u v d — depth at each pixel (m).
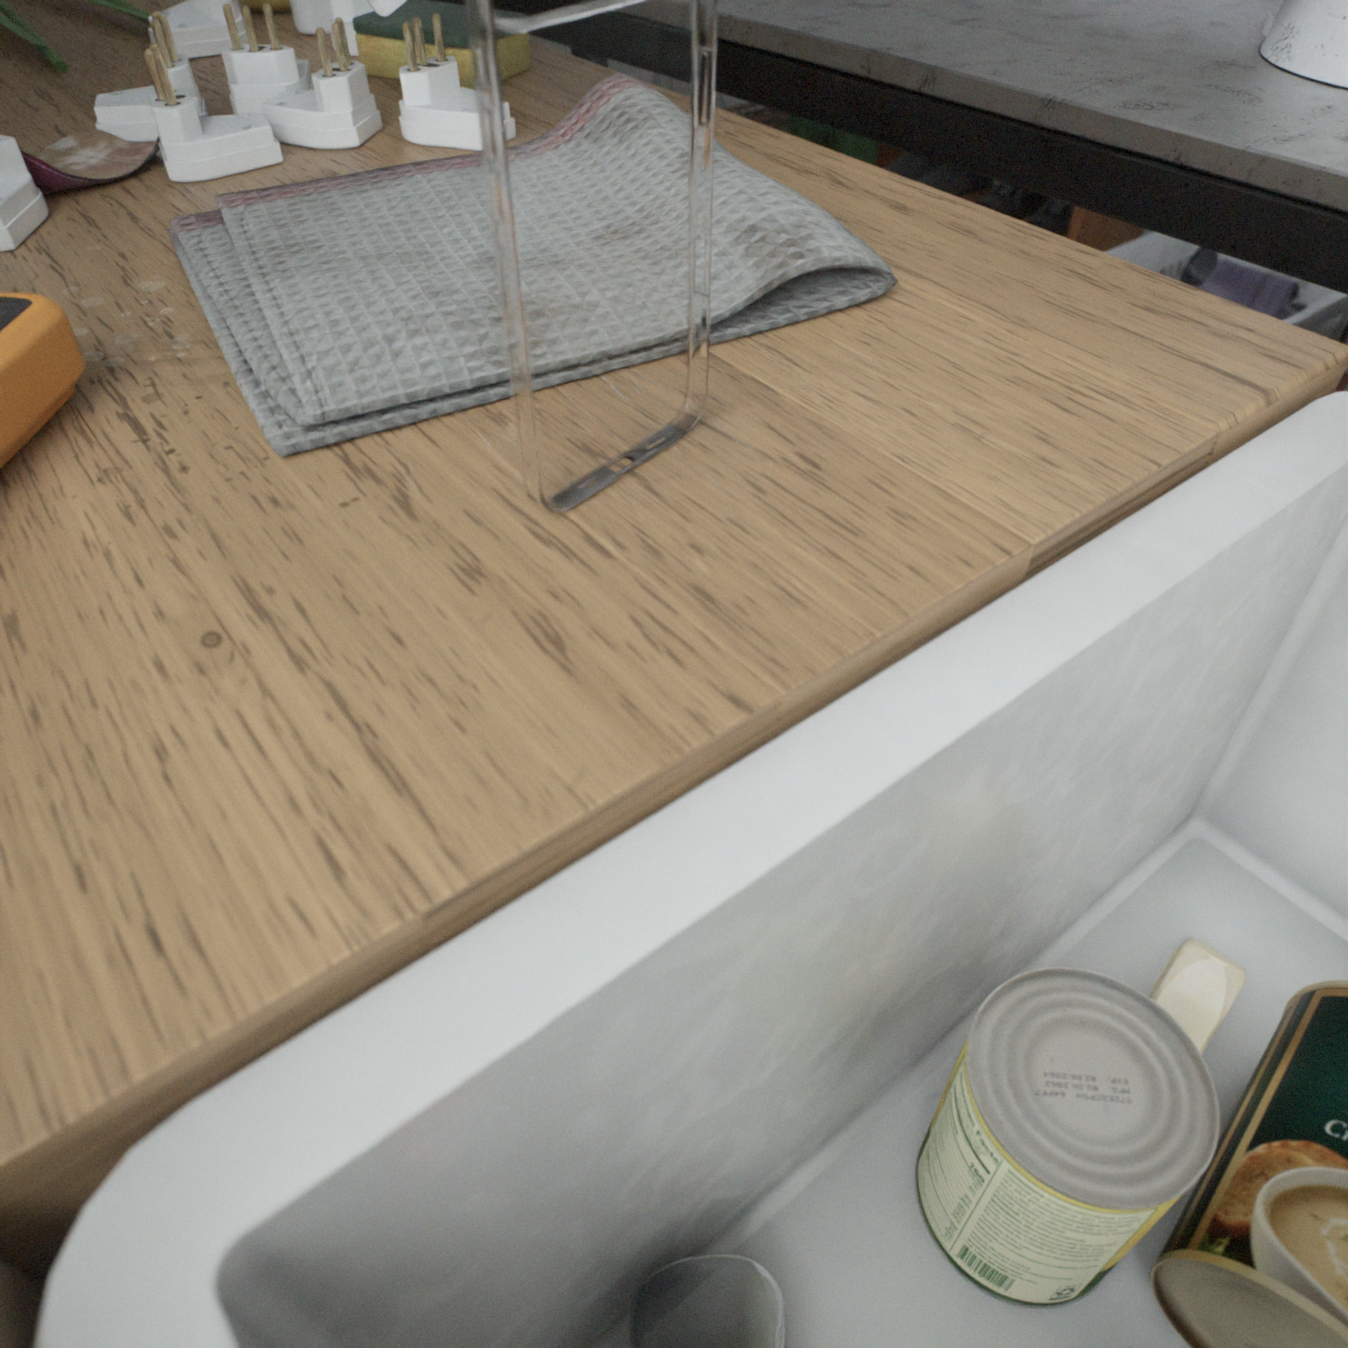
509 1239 0.253
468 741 0.244
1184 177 0.500
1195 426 0.345
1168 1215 0.384
